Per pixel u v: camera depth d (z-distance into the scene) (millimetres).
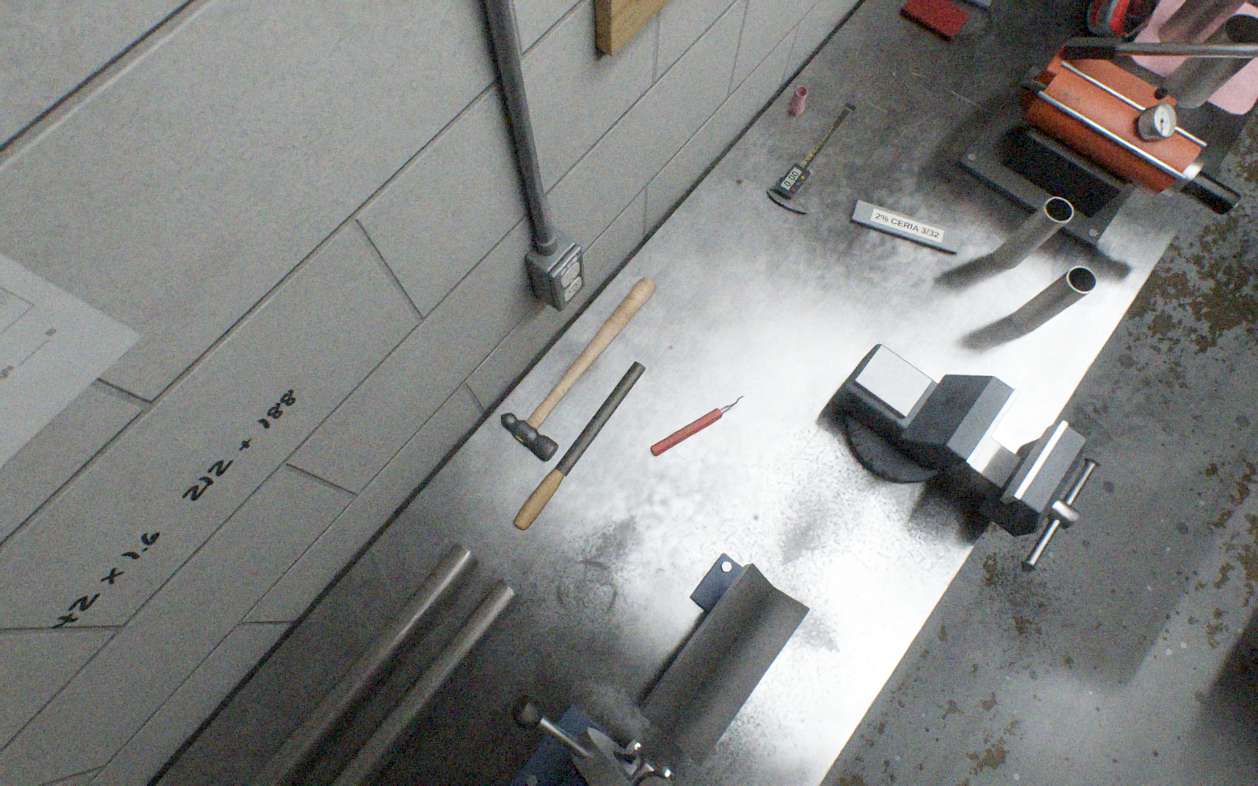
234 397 565
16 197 337
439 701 920
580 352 1069
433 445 987
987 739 1732
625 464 1017
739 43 968
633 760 735
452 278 731
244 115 410
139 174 380
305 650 938
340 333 629
